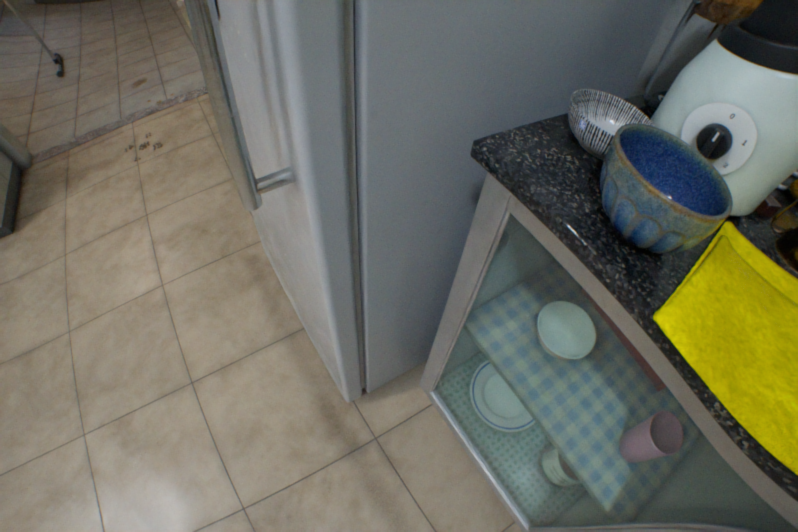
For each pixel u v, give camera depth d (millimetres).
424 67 332
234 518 836
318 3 235
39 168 1567
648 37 476
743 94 254
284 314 1186
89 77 2159
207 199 1456
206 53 248
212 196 1467
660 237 249
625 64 502
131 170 1554
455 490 918
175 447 922
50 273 1207
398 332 798
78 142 1688
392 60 308
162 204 1433
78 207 1412
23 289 1156
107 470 854
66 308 1129
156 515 809
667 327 247
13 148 1473
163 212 1408
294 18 236
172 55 2304
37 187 1483
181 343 1102
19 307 1112
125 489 834
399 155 407
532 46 378
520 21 341
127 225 1362
